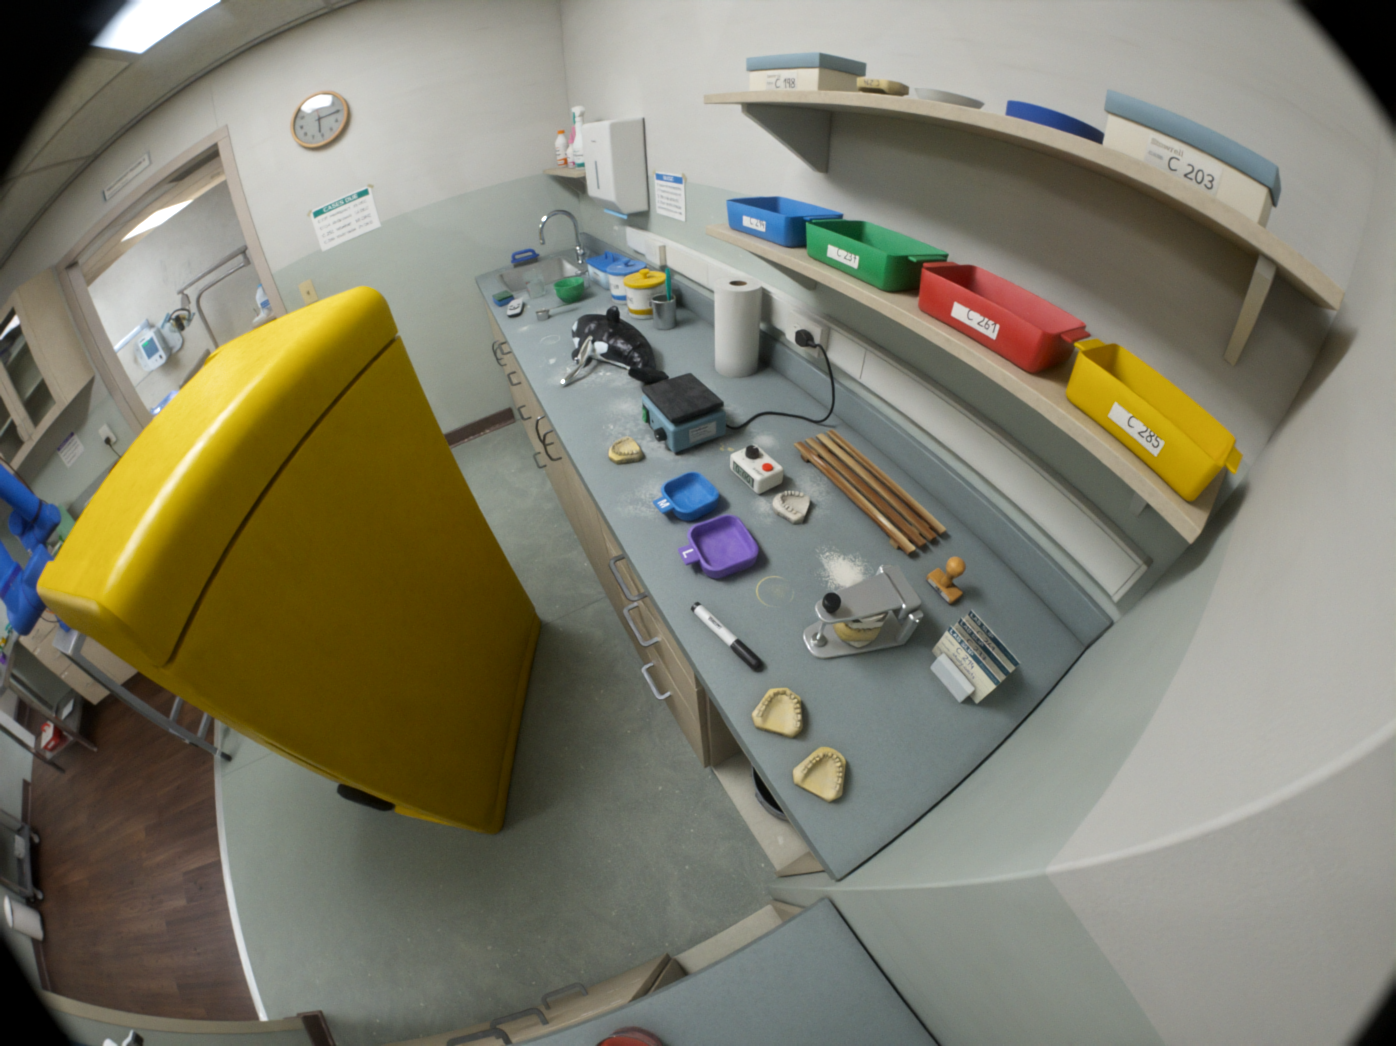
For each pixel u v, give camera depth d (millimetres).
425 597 984
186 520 369
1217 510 389
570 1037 370
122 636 263
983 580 745
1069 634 670
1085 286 444
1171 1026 66
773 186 856
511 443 2440
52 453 713
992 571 757
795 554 784
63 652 538
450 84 1149
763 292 1037
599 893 1152
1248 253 211
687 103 911
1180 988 68
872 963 431
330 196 1215
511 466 2315
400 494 887
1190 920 71
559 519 2072
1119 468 348
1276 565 132
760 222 676
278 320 706
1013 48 302
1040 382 417
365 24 711
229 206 1753
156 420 510
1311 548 98
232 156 767
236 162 805
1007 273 540
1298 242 151
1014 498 686
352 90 924
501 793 1276
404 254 1613
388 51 876
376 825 1208
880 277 535
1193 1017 57
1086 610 630
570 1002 717
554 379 1157
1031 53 289
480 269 1877
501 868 1176
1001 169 449
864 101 373
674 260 1329
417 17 816
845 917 476
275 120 798
